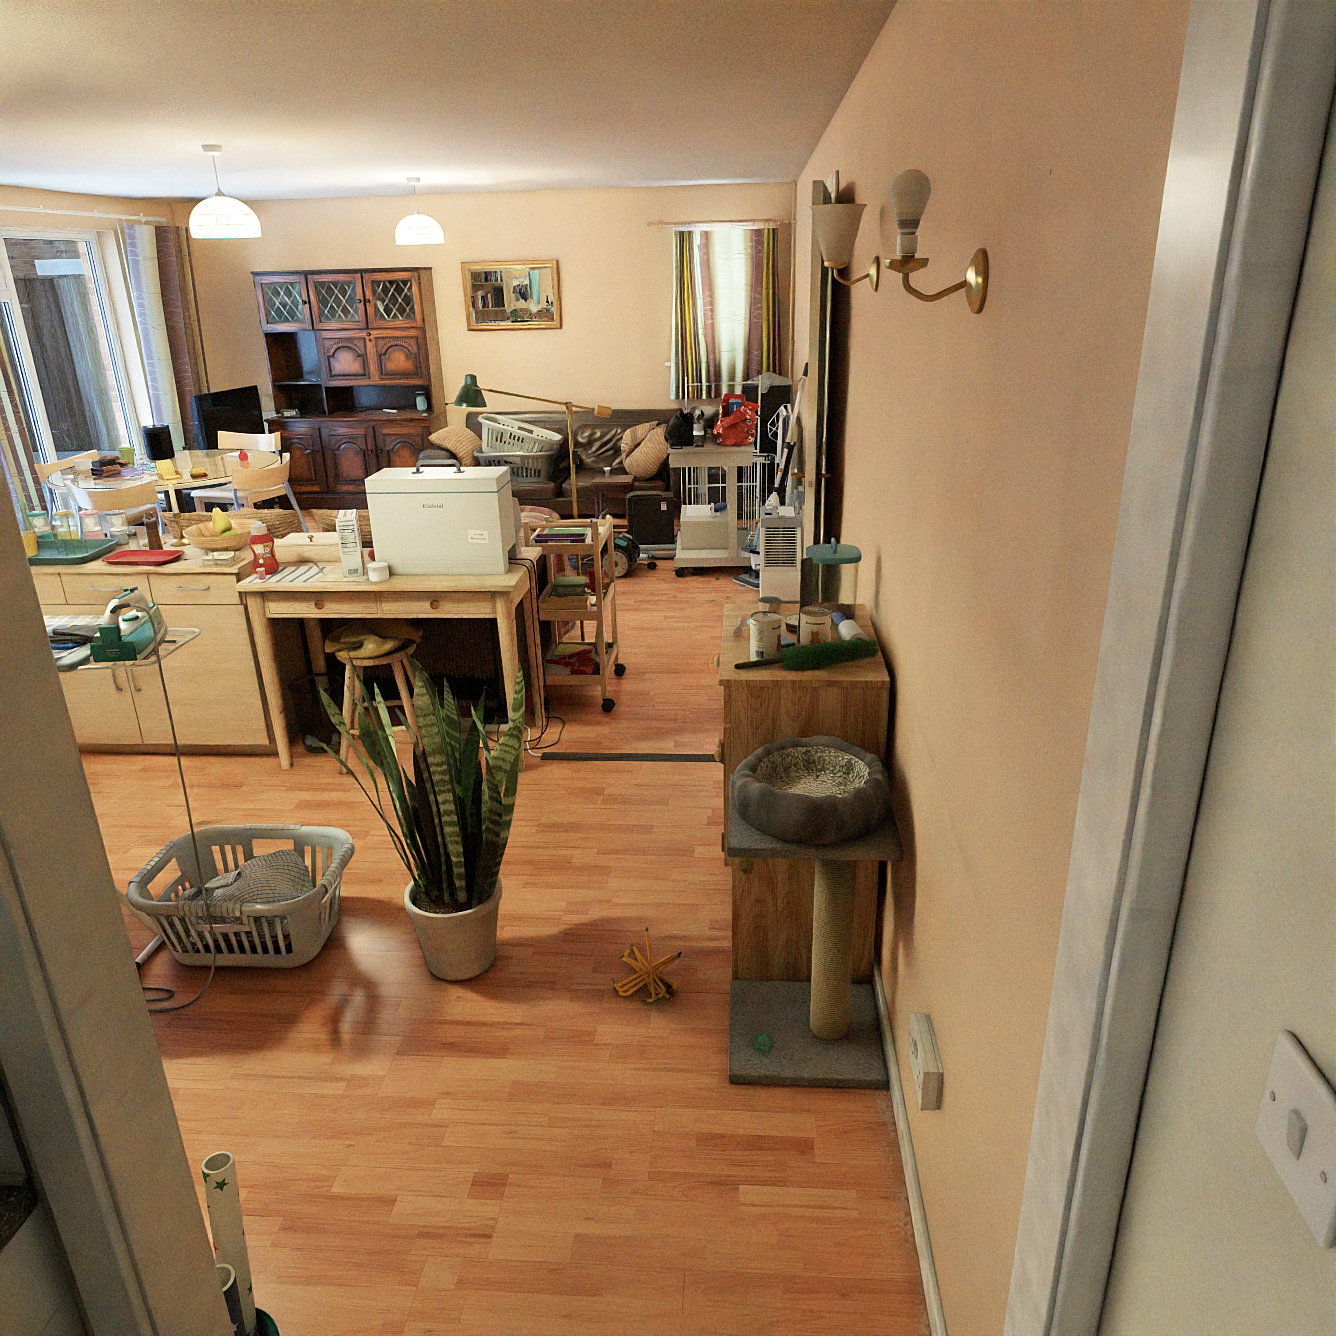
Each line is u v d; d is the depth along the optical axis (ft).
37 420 21.437
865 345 9.664
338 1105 7.445
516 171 19.861
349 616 11.753
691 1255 6.242
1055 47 3.663
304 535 12.756
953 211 5.495
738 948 8.464
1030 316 3.975
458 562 11.690
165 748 13.050
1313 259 1.978
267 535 11.790
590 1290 6.045
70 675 12.544
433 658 13.632
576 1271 6.162
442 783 8.105
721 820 11.124
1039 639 3.832
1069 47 3.502
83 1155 3.204
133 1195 3.412
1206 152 2.103
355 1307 5.984
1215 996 2.378
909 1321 5.818
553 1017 8.262
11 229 20.533
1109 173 3.106
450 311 25.925
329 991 8.635
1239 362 2.080
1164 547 2.307
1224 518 2.198
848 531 11.242
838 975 7.595
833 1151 6.944
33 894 2.928
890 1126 7.132
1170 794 2.449
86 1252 3.372
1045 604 3.756
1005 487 4.351
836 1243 6.292
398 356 25.277
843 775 7.370
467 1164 6.923
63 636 8.113
